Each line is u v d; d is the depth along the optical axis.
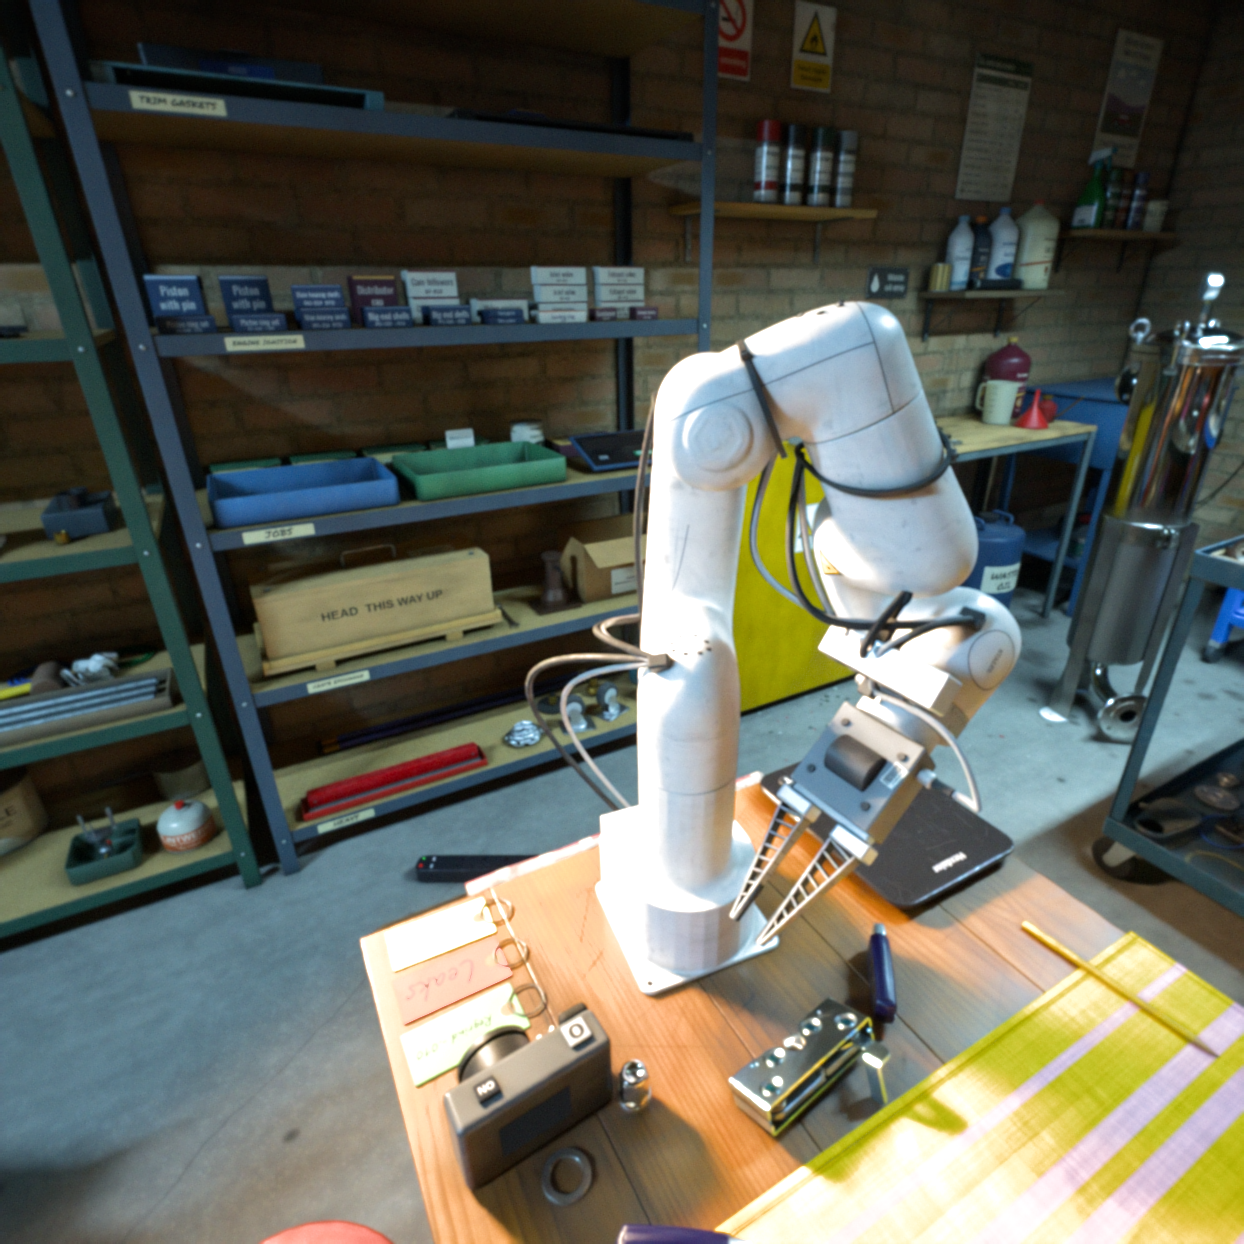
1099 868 1.724
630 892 0.588
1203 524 3.251
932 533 0.452
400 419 1.891
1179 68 2.865
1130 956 0.610
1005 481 3.158
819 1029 0.527
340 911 1.622
